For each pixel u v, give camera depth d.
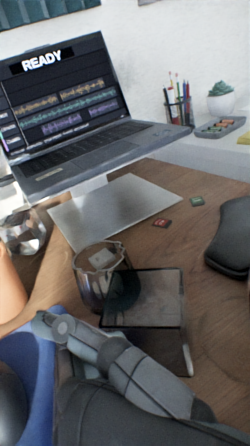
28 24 0.656
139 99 0.859
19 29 0.656
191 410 0.139
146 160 0.812
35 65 0.617
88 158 0.518
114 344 0.175
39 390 0.305
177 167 0.712
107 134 0.628
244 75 1.034
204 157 0.733
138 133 0.570
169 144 0.518
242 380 0.262
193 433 0.126
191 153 0.769
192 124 0.825
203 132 0.744
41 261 0.524
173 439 0.126
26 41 0.670
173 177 0.670
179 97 0.782
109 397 0.150
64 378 0.177
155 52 0.838
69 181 0.459
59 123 0.648
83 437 0.144
